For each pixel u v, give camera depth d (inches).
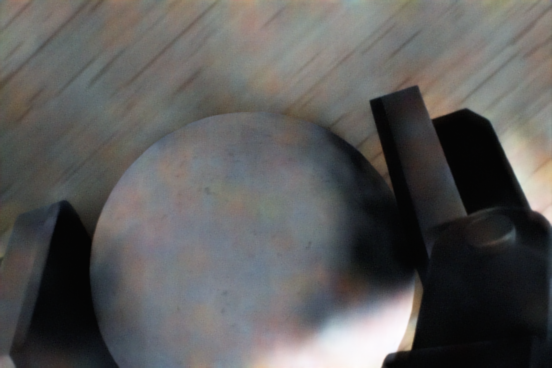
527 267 3.91
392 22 6.19
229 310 4.93
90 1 5.95
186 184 5.12
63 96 6.14
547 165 6.66
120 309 5.20
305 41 6.18
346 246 5.07
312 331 4.99
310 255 4.98
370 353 5.24
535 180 6.69
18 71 6.05
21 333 4.78
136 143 6.30
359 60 6.26
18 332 4.79
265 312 4.93
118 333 5.26
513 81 6.42
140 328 5.12
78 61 6.07
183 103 6.24
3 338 4.79
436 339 3.75
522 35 6.31
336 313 5.02
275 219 4.99
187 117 6.28
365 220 5.19
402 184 4.79
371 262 5.15
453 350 3.37
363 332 5.15
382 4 6.15
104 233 5.38
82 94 6.15
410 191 4.71
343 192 5.19
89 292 5.80
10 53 6.01
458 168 5.06
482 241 4.04
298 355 5.00
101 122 6.23
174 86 6.19
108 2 5.96
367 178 5.39
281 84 6.26
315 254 4.99
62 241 5.64
